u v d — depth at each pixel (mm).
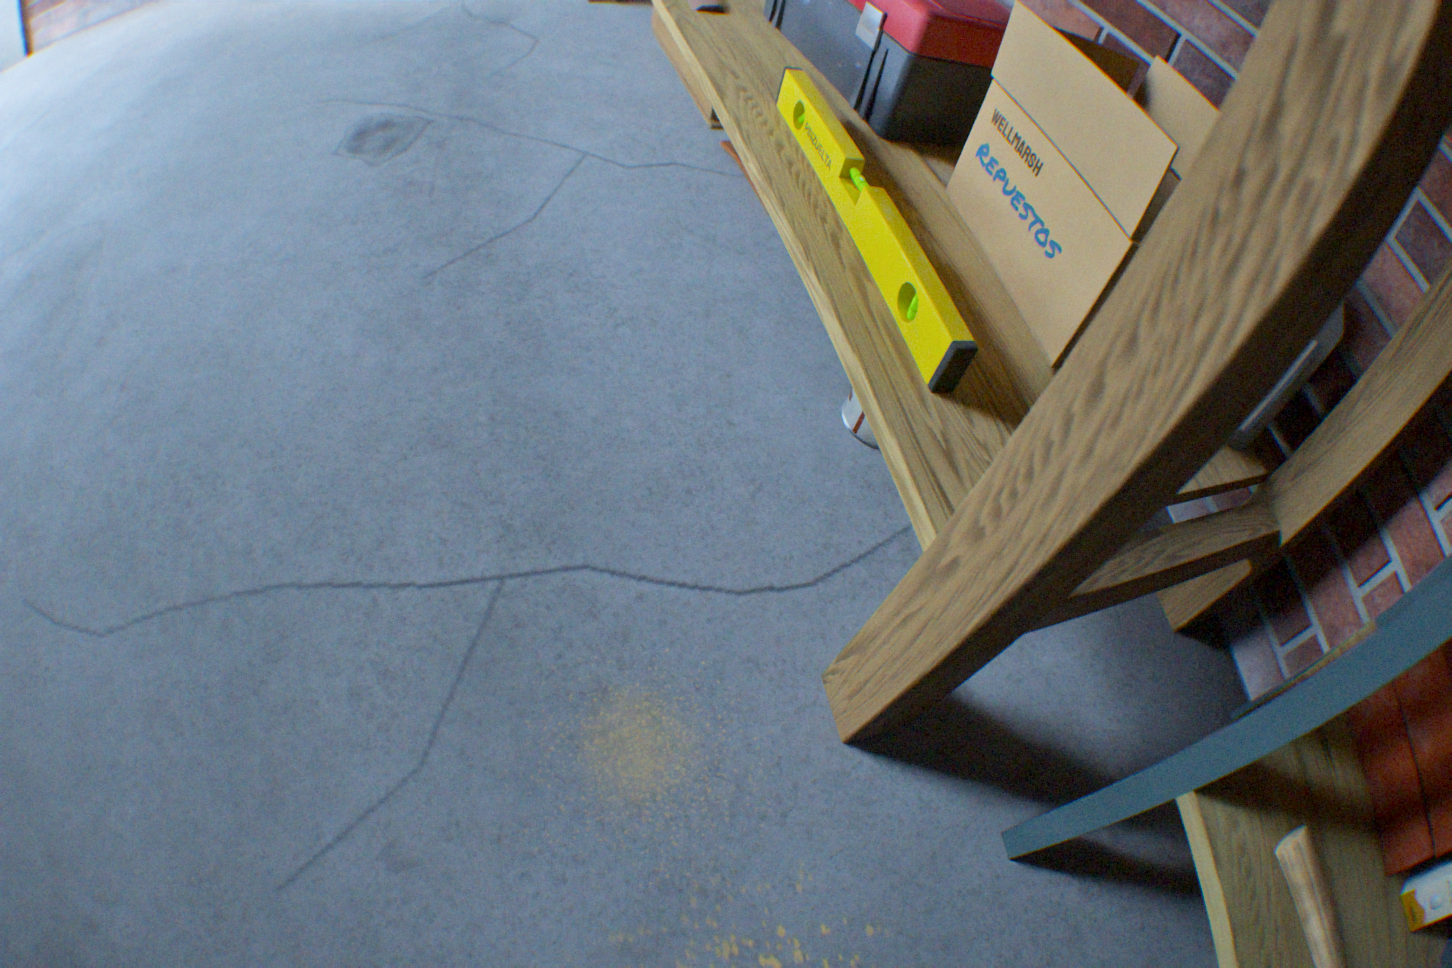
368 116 1096
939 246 696
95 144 1003
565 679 648
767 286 981
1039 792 652
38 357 715
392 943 487
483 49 1283
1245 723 357
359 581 660
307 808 534
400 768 574
